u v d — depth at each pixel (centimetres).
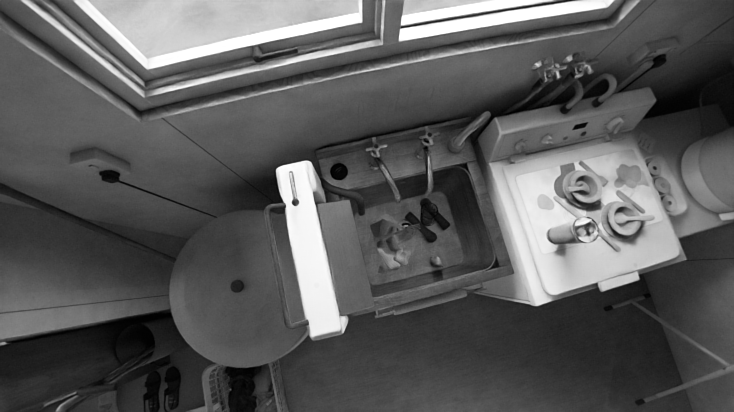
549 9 64.7
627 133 101.7
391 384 167.3
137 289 121.0
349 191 86.2
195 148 78.0
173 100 62.2
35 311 79.7
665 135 114.4
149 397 157.8
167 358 159.2
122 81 53.5
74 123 56.6
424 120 95.7
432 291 91.3
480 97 89.0
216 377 152.8
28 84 45.1
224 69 59.8
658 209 93.3
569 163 96.3
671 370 169.3
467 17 63.8
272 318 90.3
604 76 83.3
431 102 85.3
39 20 38.9
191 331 89.6
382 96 76.3
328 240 79.7
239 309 90.5
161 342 129.7
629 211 90.1
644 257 90.4
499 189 96.9
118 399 163.3
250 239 95.3
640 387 167.2
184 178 93.5
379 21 57.6
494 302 177.3
